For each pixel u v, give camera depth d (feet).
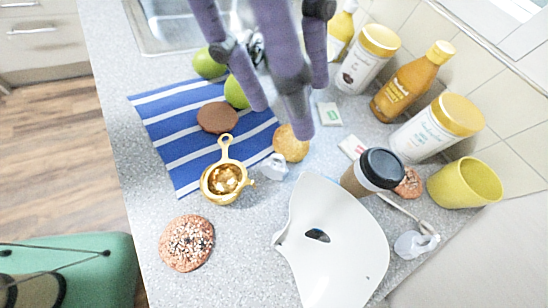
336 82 1.703
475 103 1.305
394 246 1.139
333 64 1.831
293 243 0.986
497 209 1.407
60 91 4.460
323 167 1.303
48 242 2.750
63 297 2.510
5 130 3.869
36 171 3.646
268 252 1.011
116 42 1.465
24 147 3.793
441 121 1.150
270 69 0.281
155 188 1.051
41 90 4.386
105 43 1.441
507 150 1.249
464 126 1.098
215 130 1.213
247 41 1.415
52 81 4.536
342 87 1.671
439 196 1.288
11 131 3.881
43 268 2.615
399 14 1.508
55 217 3.383
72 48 4.067
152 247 0.929
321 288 0.931
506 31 1.110
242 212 1.077
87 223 3.428
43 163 3.728
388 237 1.166
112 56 1.398
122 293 2.776
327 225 0.967
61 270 2.639
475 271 1.662
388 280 1.057
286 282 0.965
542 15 0.997
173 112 1.278
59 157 3.828
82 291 2.584
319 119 1.489
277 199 1.147
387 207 1.256
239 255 0.981
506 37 1.118
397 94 1.406
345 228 0.925
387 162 0.977
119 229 3.474
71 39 3.942
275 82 0.280
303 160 1.299
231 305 0.885
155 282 0.873
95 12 1.566
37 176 3.612
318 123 1.469
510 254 1.426
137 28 1.554
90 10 1.566
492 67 1.189
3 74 4.072
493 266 1.540
